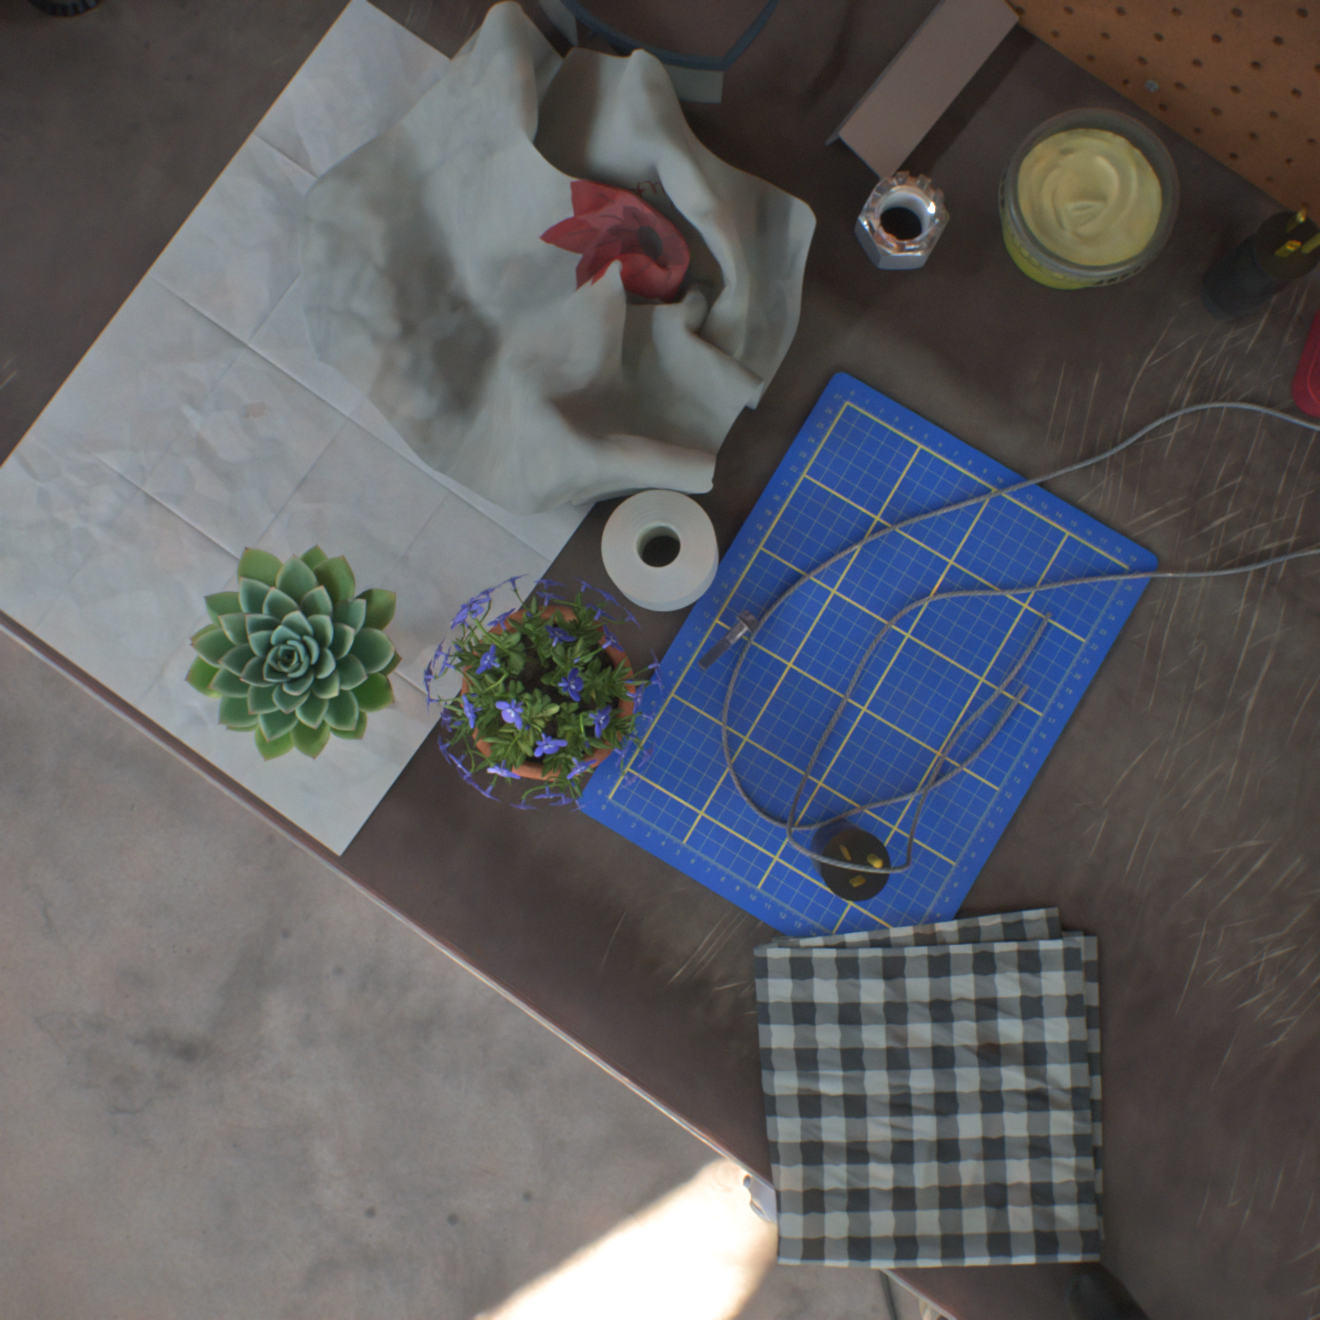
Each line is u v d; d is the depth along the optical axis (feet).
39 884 5.461
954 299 2.497
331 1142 5.398
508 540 2.467
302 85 2.519
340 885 5.460
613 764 2.434
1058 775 2.447
